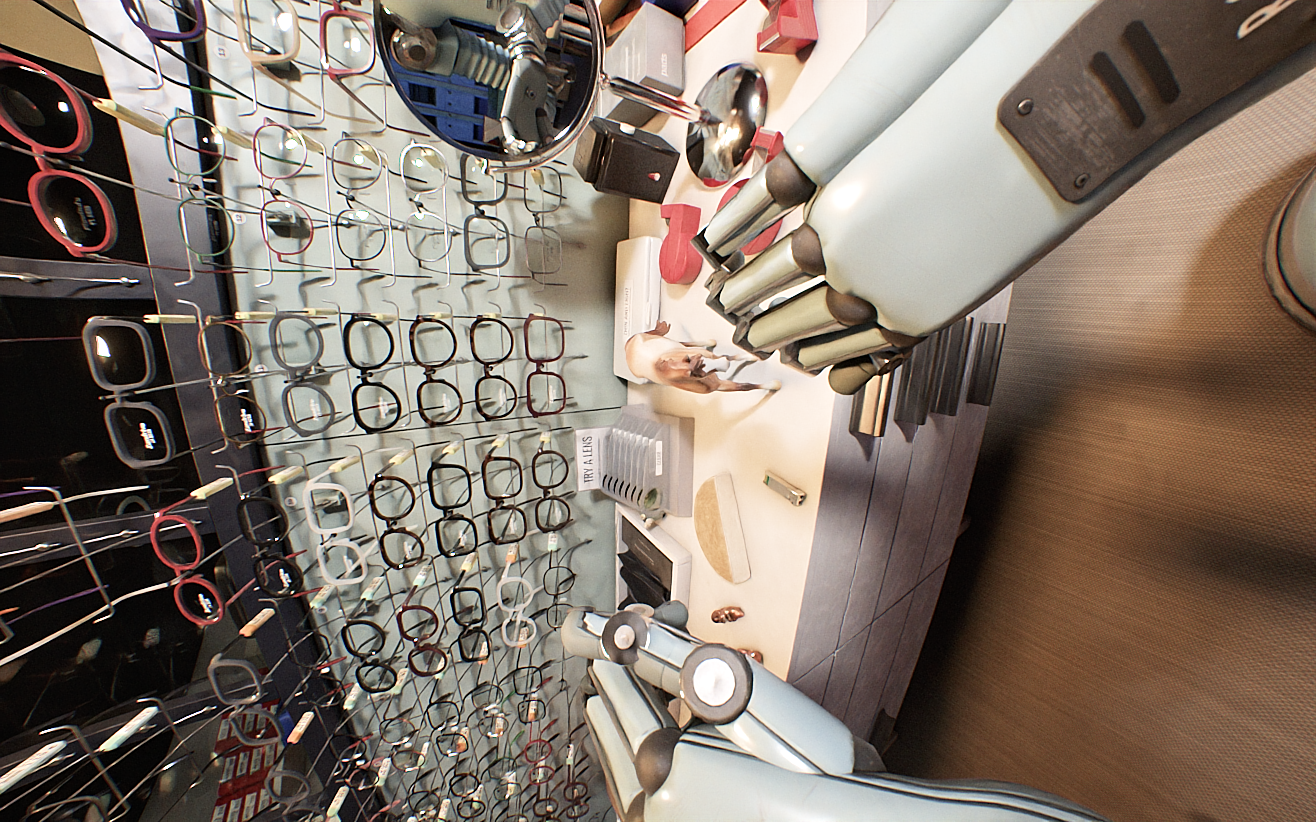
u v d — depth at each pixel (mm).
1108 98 62
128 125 302
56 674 1066
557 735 798
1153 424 583
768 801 86
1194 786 555
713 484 481
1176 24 53
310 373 439
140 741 1289
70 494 1185
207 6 323
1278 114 444
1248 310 476
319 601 440
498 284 517
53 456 1144
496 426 604
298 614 481
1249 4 50
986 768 851
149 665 1398
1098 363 645
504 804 785
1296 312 408
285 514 366
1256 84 57
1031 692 770
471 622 511
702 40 435
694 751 99
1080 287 654
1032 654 770
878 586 538
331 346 464
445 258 513
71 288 306
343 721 556
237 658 1765
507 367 593
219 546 2115
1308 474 451
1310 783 481
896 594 594
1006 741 813
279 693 482
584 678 167
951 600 927
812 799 83
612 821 1018
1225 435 507
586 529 740
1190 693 552
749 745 98
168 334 354
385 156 413
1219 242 491
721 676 113
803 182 99
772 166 101
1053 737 729
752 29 370
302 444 468
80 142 223
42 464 1108
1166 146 66
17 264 287
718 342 484
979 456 851
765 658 470
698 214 481
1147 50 56
